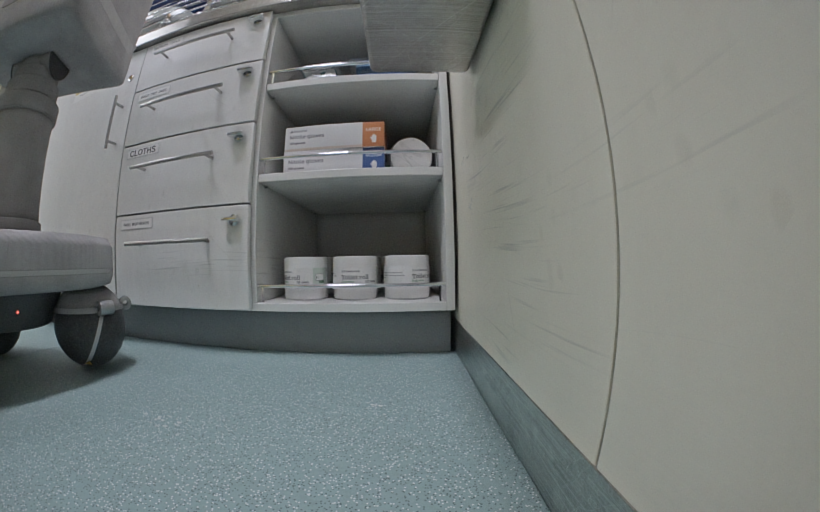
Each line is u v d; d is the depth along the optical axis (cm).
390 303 67.5
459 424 37.7
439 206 76.8
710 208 8.9
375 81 68.5
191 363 56.9
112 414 29.9
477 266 50.7
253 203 67.2
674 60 9.2
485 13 31.9
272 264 77.0
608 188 16.2
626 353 14.5
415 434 35.7
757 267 6.7
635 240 14.1
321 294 74.5
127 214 64.8
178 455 25.8
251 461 27.7
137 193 64.8
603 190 16.8
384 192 85.7
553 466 21.0
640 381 13.0
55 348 47.9
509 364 34.5
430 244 102.5
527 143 28.1
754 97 5.7
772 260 6.0
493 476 26.2
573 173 20.2
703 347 9.1
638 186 13.5
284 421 37.7
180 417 34.2
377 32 36.3
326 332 71.8
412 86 71.4
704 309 9.3
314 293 73.1
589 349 18.4
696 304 9.8
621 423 14.0
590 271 18.7
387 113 86.6
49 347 47.3
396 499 23.6
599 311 17.5
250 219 66.7
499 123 35.9
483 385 45.3
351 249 122.5
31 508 8.1
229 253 65.2
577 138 19.1
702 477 7.4
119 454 22.3
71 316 38.0
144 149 64.7
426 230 117.2
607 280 16.7
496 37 32.9
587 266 19.0
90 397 32.2
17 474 10.2
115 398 34.6
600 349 17.1
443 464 29.1
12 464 10.8
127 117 64.7
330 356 68.8
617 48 12.9
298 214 98.6
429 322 72.1
